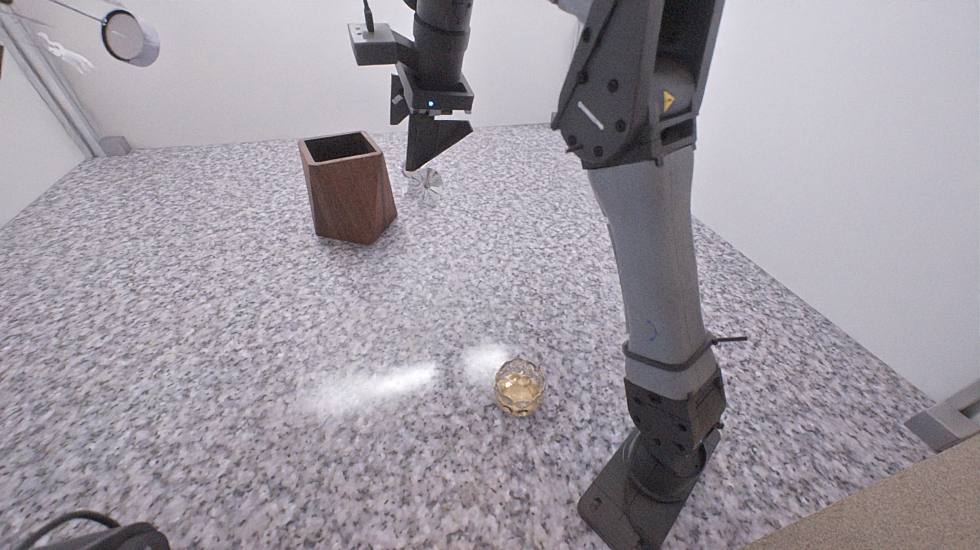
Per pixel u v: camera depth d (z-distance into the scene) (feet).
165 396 1.419
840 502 3.701
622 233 0.897
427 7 1.166
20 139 2.364
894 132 1.559
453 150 3.334
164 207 2.403
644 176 0.782
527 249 2.255
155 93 2.845
